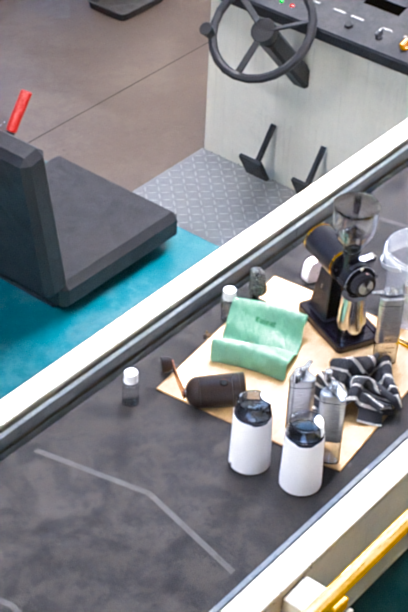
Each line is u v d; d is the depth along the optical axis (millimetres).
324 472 3452
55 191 4452
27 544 3249
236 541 3279
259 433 3362
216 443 3511
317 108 5099
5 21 7033
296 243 4165
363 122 5003
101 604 3130
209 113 5420
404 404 3640
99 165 6140
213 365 3716
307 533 3232
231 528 3308
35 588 3156
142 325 3750
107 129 6351
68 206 4396
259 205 5247
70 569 3199
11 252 4072
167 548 3255
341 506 3298
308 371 3417
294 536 3241
